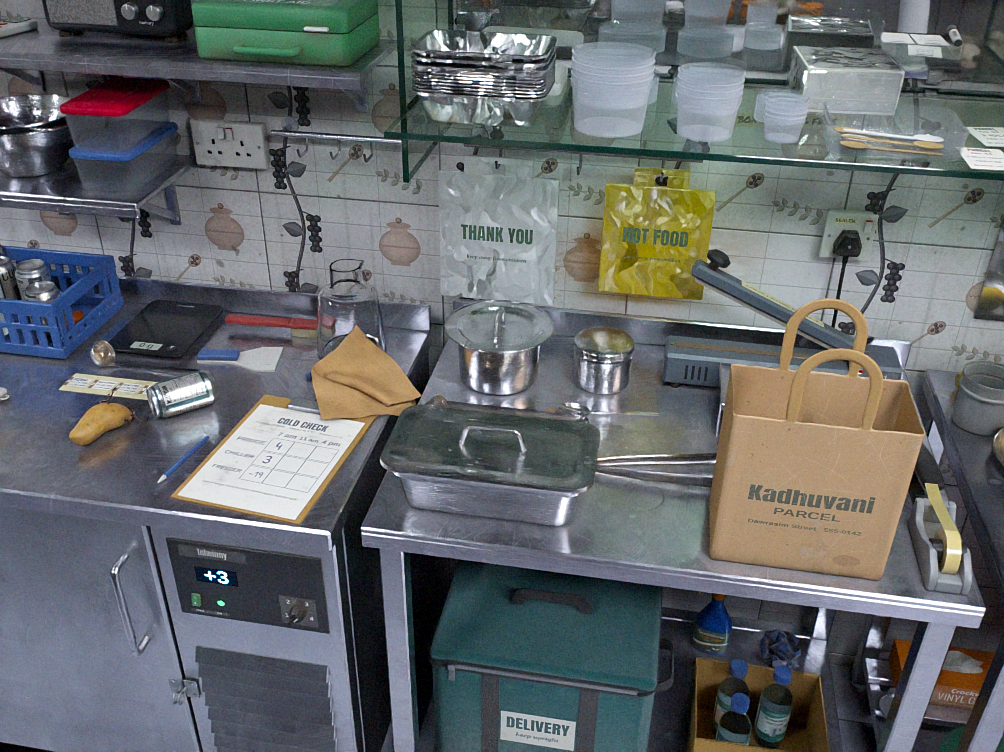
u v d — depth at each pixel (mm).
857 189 1761
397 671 1664
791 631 2253
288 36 1579
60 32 1757
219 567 1612
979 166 1300
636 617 1855
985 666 2112
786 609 2310
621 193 1765
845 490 1316
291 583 1601
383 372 1856
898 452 1272
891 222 1781
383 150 1887
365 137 1823
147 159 1940
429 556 2305
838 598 1381
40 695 1892
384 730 2026
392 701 1709
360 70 1579
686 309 1948
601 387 1792
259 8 1565
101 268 2006
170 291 2109
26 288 1920
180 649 1748
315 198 1968
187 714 1839
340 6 1573
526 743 1865
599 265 1932
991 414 1676
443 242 1877
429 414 1567
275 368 1910
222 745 1858
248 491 1572
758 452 1310
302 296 2055
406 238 1978
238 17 1578
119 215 1757
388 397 1794
